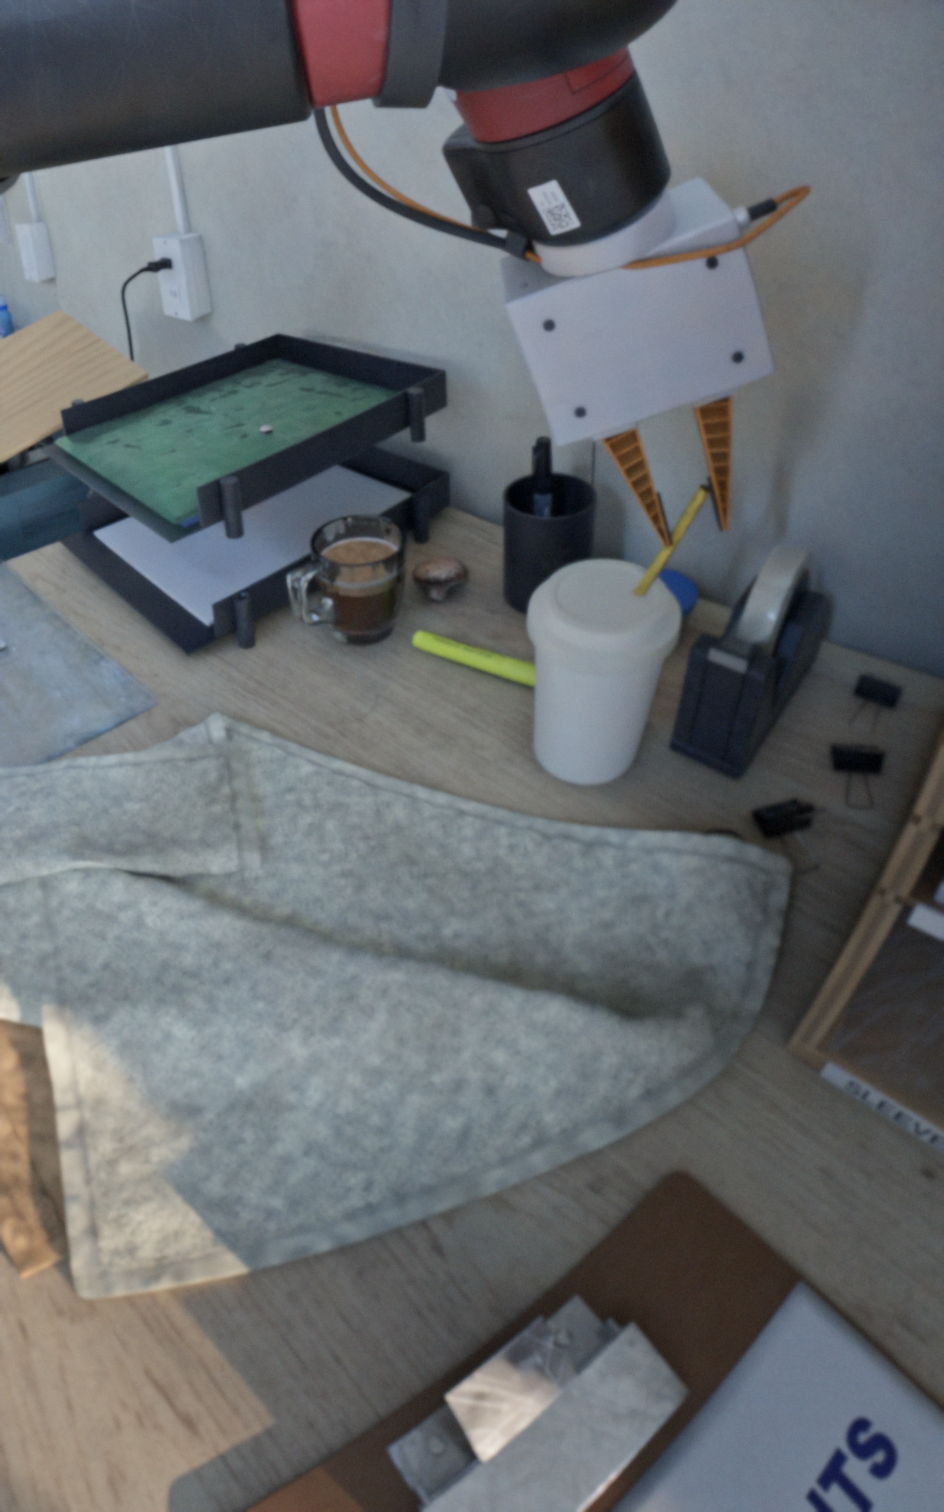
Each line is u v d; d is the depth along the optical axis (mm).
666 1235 111
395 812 388
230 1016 269
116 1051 265
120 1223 180
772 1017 172
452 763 417
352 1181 180
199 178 1080
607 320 307
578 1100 179
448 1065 217
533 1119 180
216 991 285
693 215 287
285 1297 138
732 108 432
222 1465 83
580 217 291
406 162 737
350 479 808
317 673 545
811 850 241
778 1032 164
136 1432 97
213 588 668
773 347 427
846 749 275
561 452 618
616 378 312
